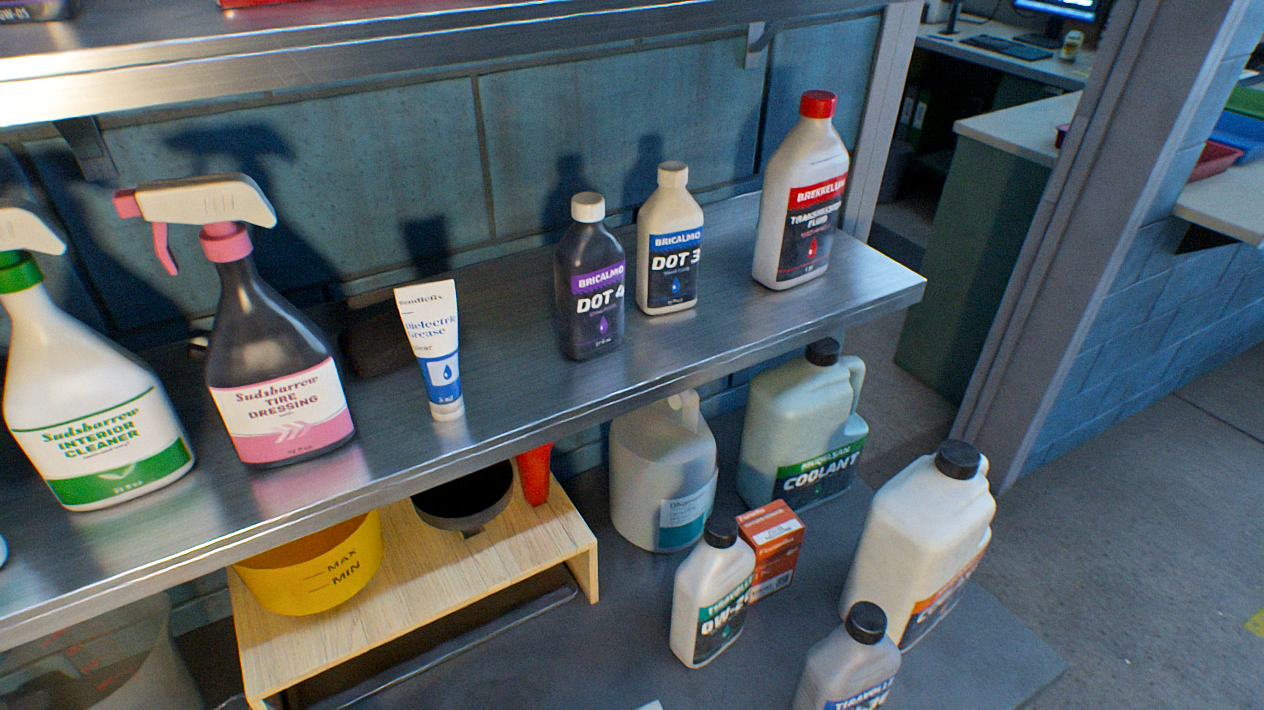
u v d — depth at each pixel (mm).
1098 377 2233
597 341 780
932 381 2727
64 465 577
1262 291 2635
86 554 578
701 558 830
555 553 901
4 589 551
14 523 603
